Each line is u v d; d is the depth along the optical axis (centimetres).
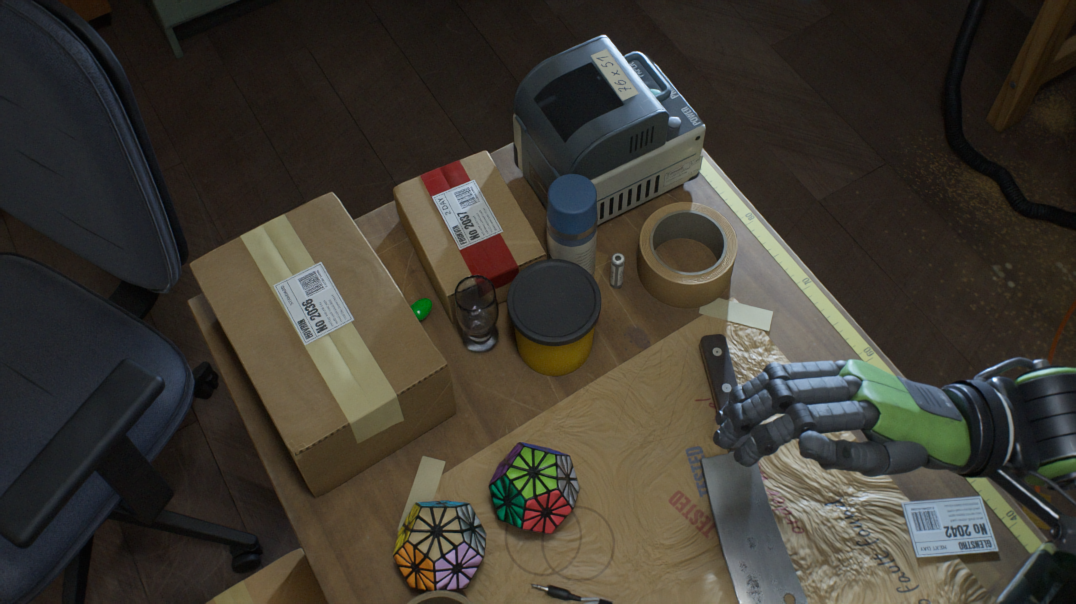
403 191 112.7
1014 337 205.9
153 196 128.9
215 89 245.0
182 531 178.3
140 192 126.3
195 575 183.8
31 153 131.0
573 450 102.4
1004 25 250.9
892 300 210.8
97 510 143.2
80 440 125.8
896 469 67.6
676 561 96.4
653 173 113.7
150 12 259.0
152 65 249.4
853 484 100.1
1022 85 221.0
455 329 110.0
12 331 156.3
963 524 97.9
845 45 248.6
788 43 249.5
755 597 94.3
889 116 236.6
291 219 105.2
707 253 114.6
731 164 230.3
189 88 245.3
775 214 222.8
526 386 106.3
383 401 94.1
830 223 221.2
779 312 110.4
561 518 94.6
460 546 90.5
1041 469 72.4
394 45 251.8
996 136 232.9
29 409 149.4
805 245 218.4
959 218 221.3
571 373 107.0
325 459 95.3
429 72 246.9
